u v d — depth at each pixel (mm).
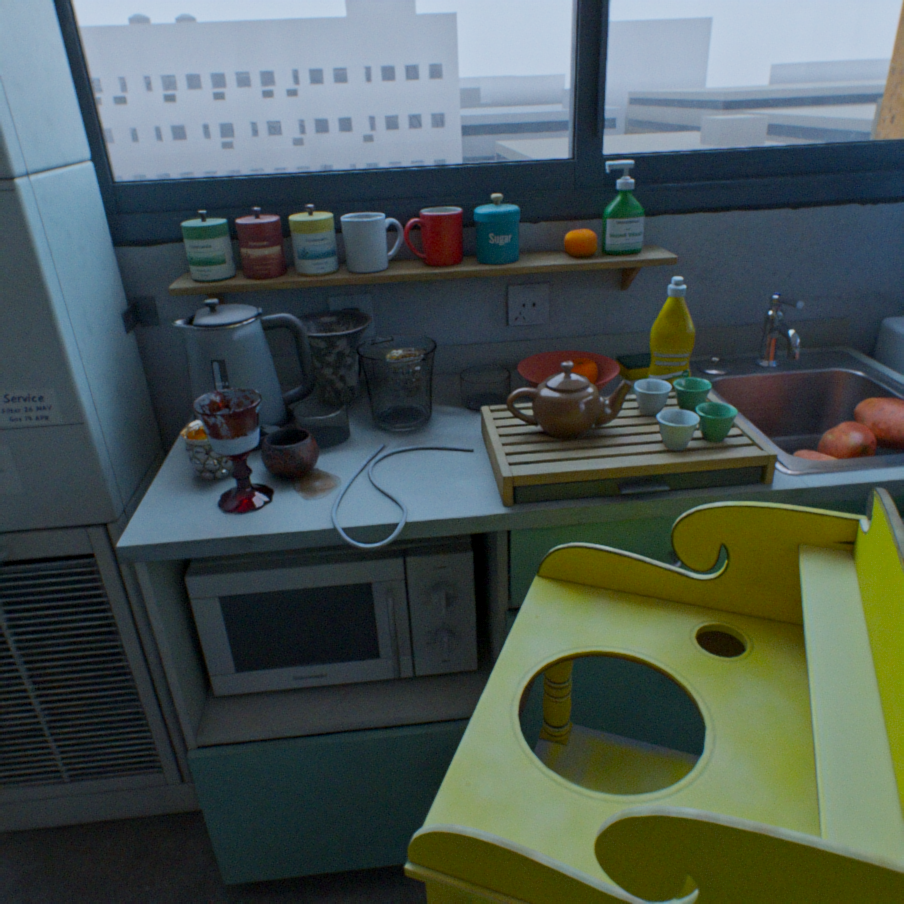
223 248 1292
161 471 1169
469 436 1240
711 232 1451
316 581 1161
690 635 877
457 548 1175
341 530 989
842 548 824
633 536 1069
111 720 1454
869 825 523
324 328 1393
